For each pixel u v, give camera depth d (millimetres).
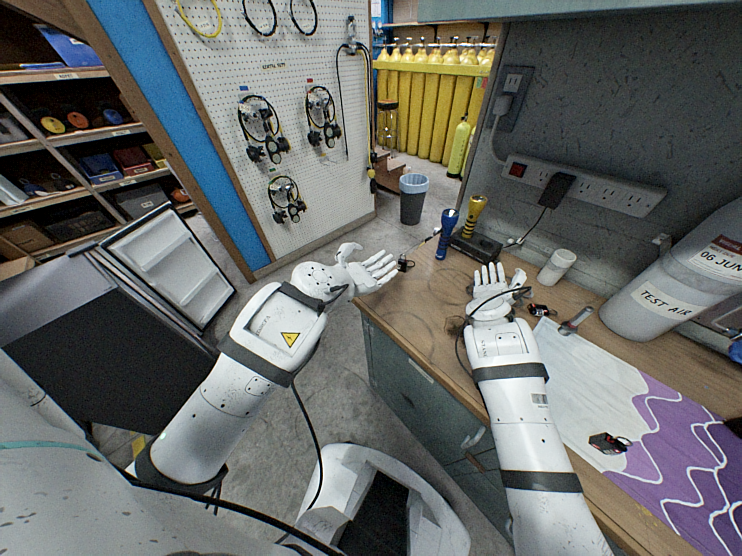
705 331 500
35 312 740
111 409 954
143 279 1181
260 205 1638
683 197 428
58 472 57
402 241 2264
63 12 872
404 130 3786
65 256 935
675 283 418
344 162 1932
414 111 3458
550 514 231
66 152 2035
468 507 978
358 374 1374
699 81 358
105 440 1166
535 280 653
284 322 279
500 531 848
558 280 652
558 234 611
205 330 1575
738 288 373
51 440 66
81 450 69
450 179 3228
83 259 920
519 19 404
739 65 330
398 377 785
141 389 1021
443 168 3503
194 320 1471
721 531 320
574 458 378
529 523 237
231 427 254
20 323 712
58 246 2071
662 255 445
